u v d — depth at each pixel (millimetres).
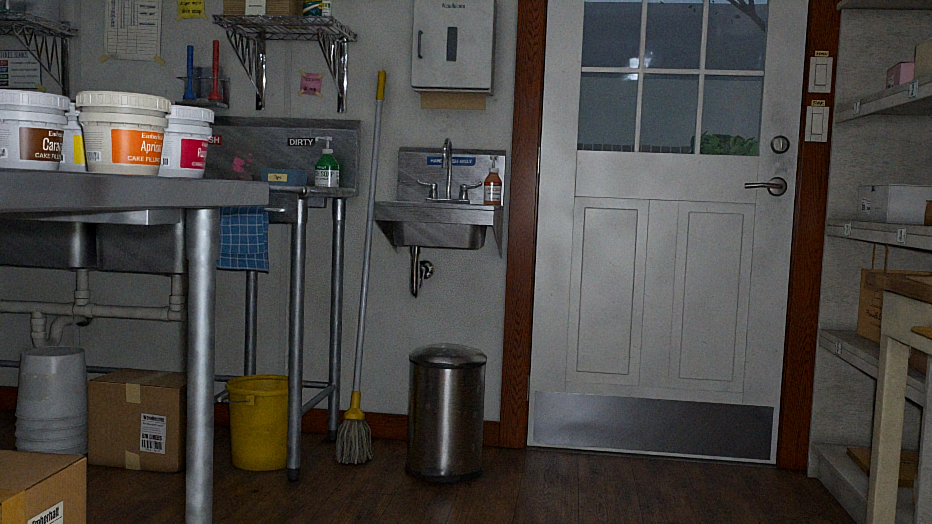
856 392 2803
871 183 2748
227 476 2624
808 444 2905
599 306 2980
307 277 3089
